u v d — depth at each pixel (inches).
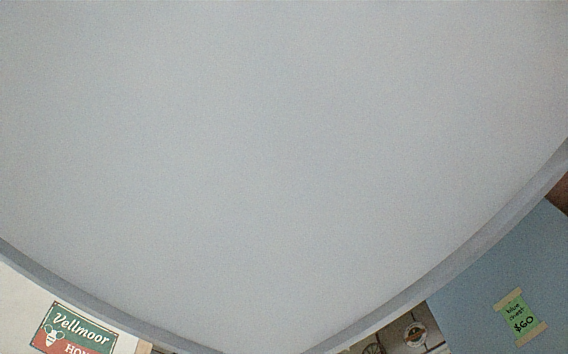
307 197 19.51
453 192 19.69
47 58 14.04
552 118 16.41
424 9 13.32
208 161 17.99
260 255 22.24
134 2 13.00
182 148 17.49
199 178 18.60
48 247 22.14
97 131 16.69
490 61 14.59
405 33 14.09
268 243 21.59
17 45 13.35
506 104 16.02
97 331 46.36
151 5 13.16
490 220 21.26
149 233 21.00
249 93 15.88
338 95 16.00
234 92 15.83
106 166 17.99
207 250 21.90
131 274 23.56
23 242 21.96
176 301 25.49
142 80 15.24
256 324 27.58
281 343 29.95
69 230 20.97
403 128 17.04
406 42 14.35
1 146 16.82
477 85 15.45
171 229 20.79
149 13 13.38
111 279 24.05
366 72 15.30
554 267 16.56
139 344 50.61
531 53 14.03
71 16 12.97
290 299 25.36
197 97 15.91
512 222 19.67
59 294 23.42
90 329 45.60
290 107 16.34
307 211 20.12
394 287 25.23
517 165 18.59
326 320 27.58
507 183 19.46
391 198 19.76
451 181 19.17
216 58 14.83
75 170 18.08
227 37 14.28
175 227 20.69
